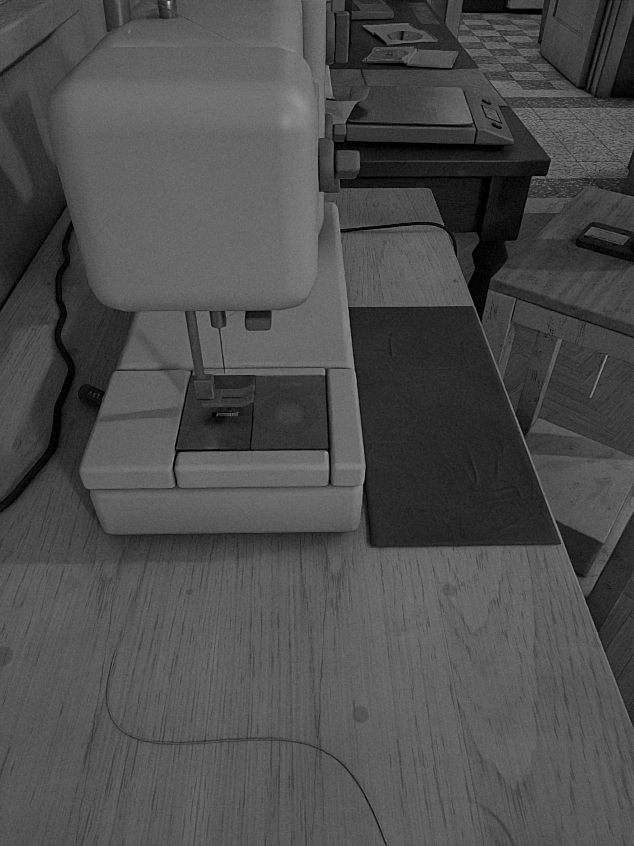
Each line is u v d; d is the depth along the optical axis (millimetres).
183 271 295
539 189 2711
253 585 411
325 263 572
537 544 435
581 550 1078
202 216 277
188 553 430
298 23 376
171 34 311
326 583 413
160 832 309
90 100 250
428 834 309
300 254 294
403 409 537
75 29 917
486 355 593
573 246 881
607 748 338
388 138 982
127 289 301
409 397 548
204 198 272
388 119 974
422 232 782
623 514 1213
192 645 381
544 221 2484
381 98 1053
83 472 386
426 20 1696
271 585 412
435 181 1020
